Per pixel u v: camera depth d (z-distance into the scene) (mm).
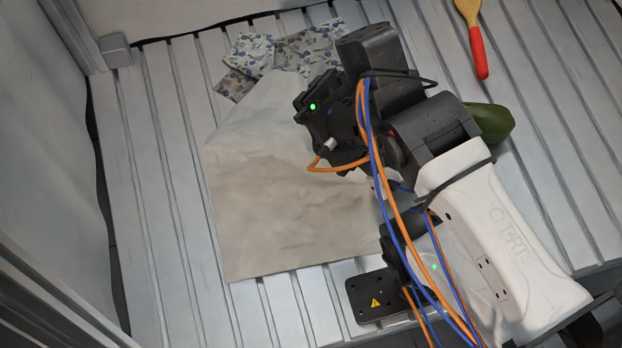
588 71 1008
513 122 918
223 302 852
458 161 536
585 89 994
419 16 1070
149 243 901
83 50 969
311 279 865
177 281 864
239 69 999
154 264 875
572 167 937
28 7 830
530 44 1030
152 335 834
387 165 582
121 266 873
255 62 997
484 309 619
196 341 830
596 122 973
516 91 1004
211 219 916
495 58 1018
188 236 892
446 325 1765
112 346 642
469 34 1023
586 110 992
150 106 988
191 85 997
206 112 977
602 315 503
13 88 714
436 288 584
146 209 909
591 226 898
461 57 1019
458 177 529
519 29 1043
